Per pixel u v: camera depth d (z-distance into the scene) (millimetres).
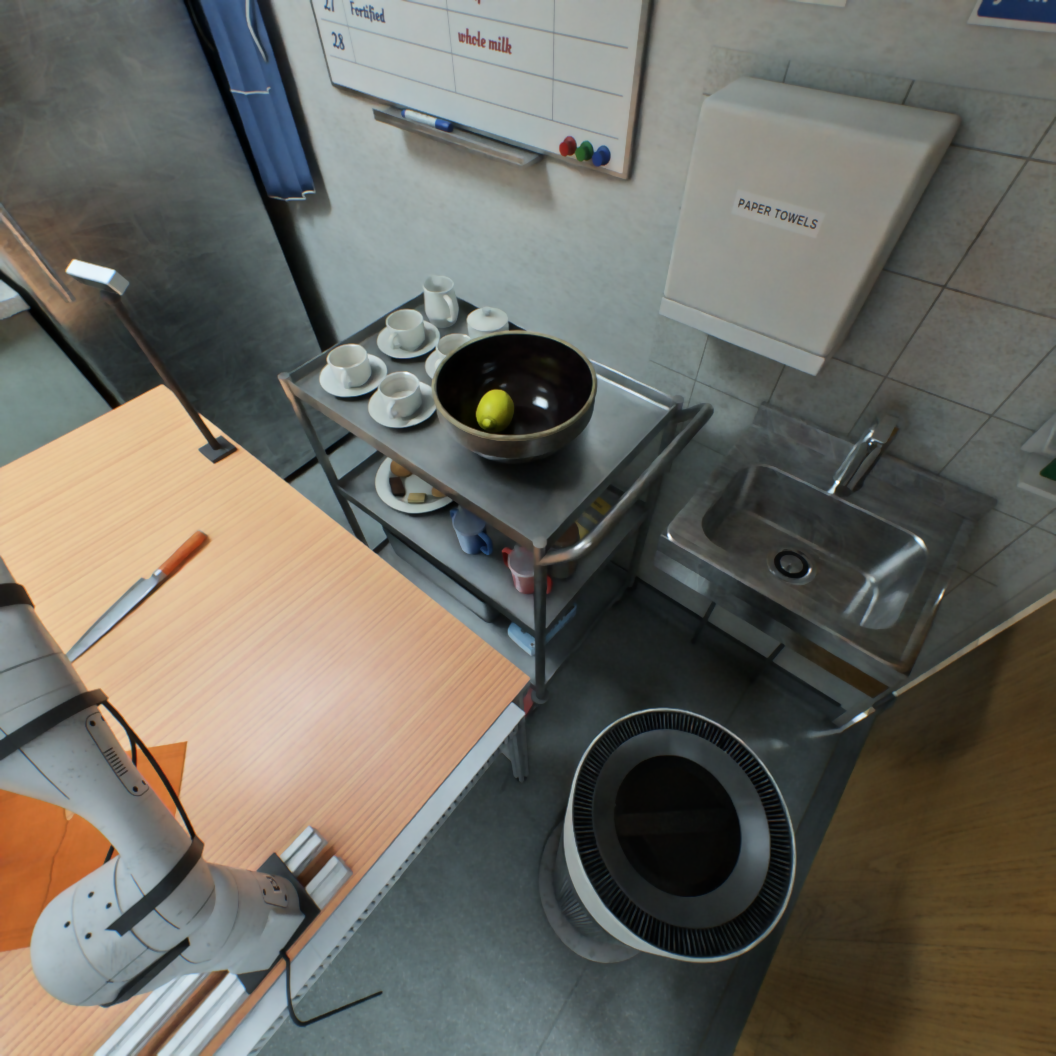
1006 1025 544
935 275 760
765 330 843
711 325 895
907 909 792
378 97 1165
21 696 447
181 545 1072
